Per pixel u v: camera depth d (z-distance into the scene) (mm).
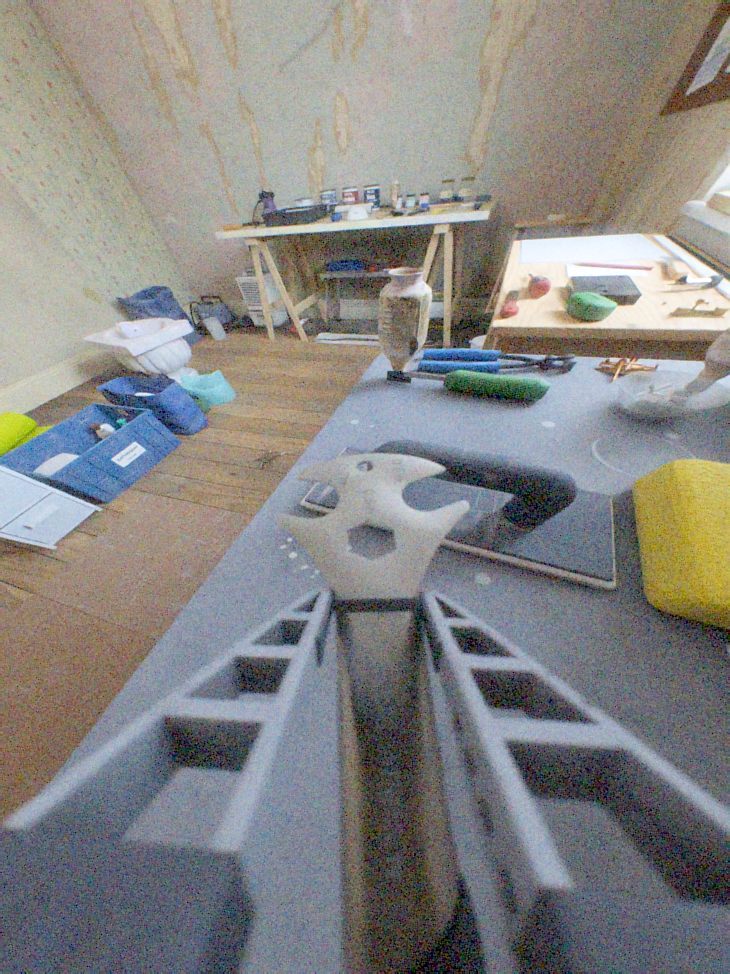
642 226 1086
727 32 915
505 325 481
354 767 61
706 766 130
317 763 142
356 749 63
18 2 1461
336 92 1499
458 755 140
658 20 1135
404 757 61
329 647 177
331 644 178
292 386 1857
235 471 1350
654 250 699
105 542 1130
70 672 825
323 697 160
